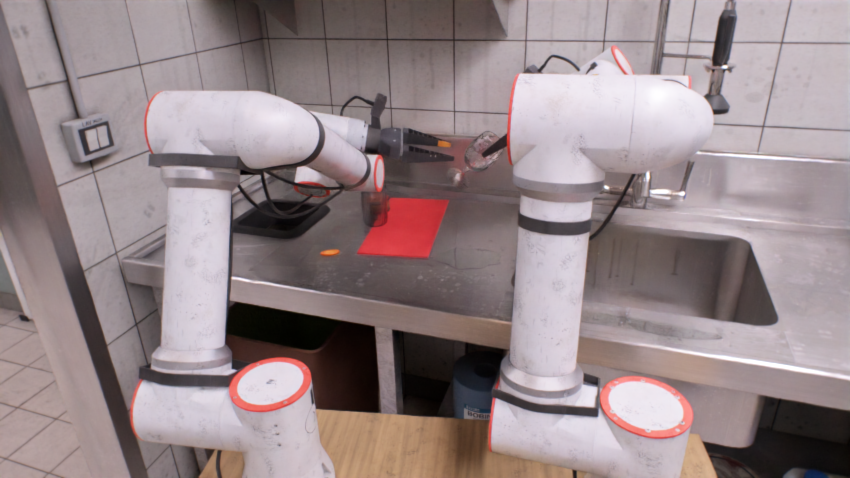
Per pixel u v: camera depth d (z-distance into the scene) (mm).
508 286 1193
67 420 2130
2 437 2061
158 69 1410
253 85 1776
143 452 1504
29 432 2080
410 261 1309
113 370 1374
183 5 1464
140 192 1399
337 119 1278
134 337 1431
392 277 1244
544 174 692
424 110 1712
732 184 1486
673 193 1481
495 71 1595
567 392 766
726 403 1106
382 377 1265
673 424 735
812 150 1416
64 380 1383
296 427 817
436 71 1650
